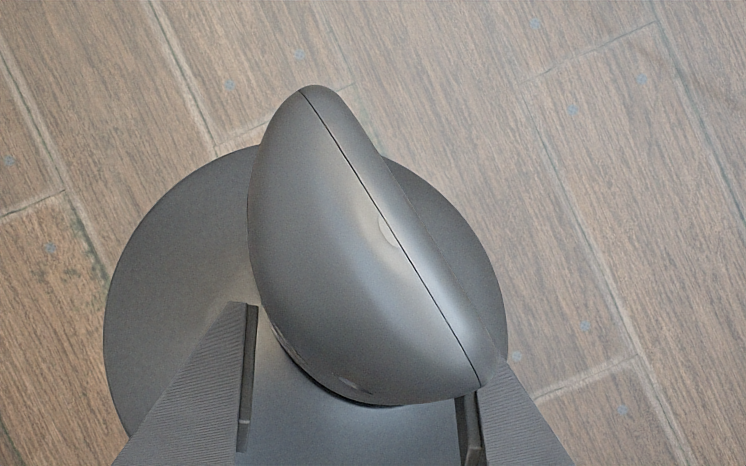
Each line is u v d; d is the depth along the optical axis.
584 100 0.623
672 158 0.626
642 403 0.631
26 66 0.609
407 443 0.353
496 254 0.624
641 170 0.626
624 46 0.622
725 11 0.624
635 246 0.627
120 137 0.613
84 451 0.620
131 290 0.354
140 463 0.238
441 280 0.208
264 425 0.346
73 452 0.620
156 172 0.615
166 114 0.614
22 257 0.614
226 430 0.248
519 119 0.622
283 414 0.346
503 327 0.369
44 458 0.619
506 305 0.626
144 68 0.612
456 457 0.360
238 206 0.357
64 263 0.615
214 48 0.613
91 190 0.614
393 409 0.351
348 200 0.209
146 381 0.349
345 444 0.348
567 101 0.622
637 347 0.630
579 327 0.628
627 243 0.627
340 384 0.240
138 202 0.615
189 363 0.262
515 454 0.254
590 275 0.627
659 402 0.632
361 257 0.208
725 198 0.628
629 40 0.622
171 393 0.254
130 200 0.615
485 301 0.366
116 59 0.611
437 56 0.618
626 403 0.631
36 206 0.613
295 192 0.212
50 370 0.617
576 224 0.626
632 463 0.633
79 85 0.611
